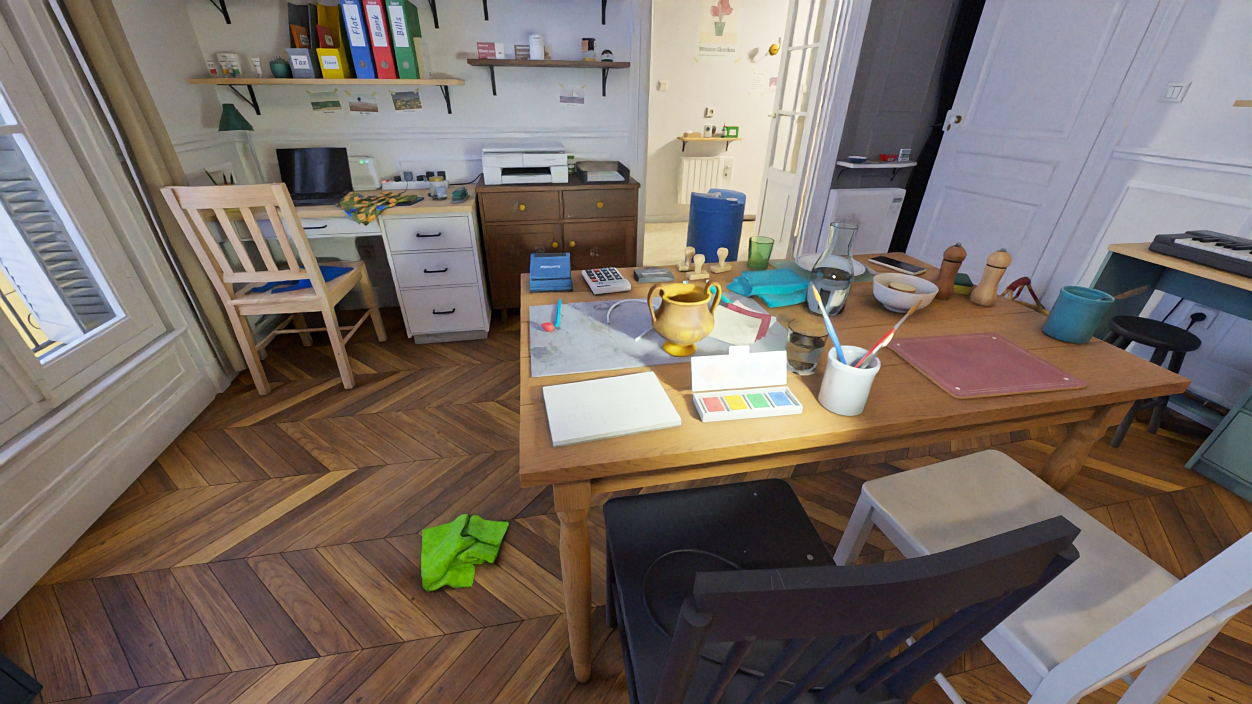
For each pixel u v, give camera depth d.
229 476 1.590
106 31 1.478
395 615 1.178
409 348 2.393
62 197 1.442
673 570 0.820
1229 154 1.767
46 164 1.395
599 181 2.329
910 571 0.373
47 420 1.314
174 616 1.162
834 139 2.881
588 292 1.203
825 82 2.815
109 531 1.382
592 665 1.082
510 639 1.131
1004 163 2.609
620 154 2.687
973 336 0.998
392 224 2.089
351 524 1.423
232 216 1.927
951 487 0.998
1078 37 2.205
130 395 1.594
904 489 0.992
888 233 3.184
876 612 0.385
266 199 1.631
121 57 1.518
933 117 2.950
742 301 1.154
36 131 1.371
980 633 0.512
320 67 2.087
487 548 1.331
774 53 4.149
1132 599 0.772
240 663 1.070
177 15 1.954
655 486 1.579
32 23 1.343
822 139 2.903
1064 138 2.324
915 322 1.069
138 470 1.583
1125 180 2.098
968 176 2.802
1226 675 1.059
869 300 1.178
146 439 1.626
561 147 2.301
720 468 0.790
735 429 0.722
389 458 1.681
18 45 1.332
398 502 1.503
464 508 1.486
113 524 1.404
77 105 1.465
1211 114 1.806
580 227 2.401
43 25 1.368
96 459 1.451
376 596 1.222
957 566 0.377
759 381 0.797
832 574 0.371
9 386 1.249
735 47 4.075
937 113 2.882
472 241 2.197
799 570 0.374
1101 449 1.760
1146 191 2.027
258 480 1.577
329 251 2.625
